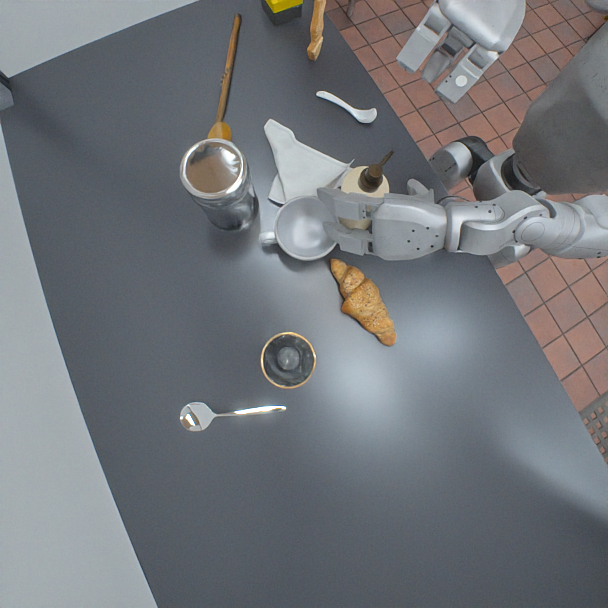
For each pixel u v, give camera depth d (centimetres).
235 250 53.5
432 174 57.5
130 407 47.3
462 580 42.2
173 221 54.5
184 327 50.4
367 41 164.8
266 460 46.0
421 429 47.4
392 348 50.2
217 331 50.4
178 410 47.4
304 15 66.0
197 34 64.3
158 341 49.8
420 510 44.6
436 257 53.8
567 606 41.3
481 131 153.0
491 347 50.4
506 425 47.6
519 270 136.7
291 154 57.1
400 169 57.6
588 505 44.7
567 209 34.3
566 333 130.4
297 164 57.0
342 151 58.2
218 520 43.8
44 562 30.2
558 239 34.2
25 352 41.9
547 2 176.4
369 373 49.3
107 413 47.0
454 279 53.0
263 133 58.8
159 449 46.0
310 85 61.6
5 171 54.5
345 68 62.7
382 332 48.0
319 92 60.2
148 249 53.3
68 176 56.2
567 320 131.7
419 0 173.2
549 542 43.5
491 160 64.0
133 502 44.1
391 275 53.0
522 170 57.9
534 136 49.9
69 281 51.7
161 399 47.7
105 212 54.7
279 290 52.1
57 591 29.8
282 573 42.3
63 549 33.0
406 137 59.2
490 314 51.7
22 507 31.2
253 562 42.6
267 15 65.6
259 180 56.6
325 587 41.9
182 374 48.7
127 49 63.2
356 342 50.3
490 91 159.0
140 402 47.5
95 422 46.7
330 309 51.5
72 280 51.8
